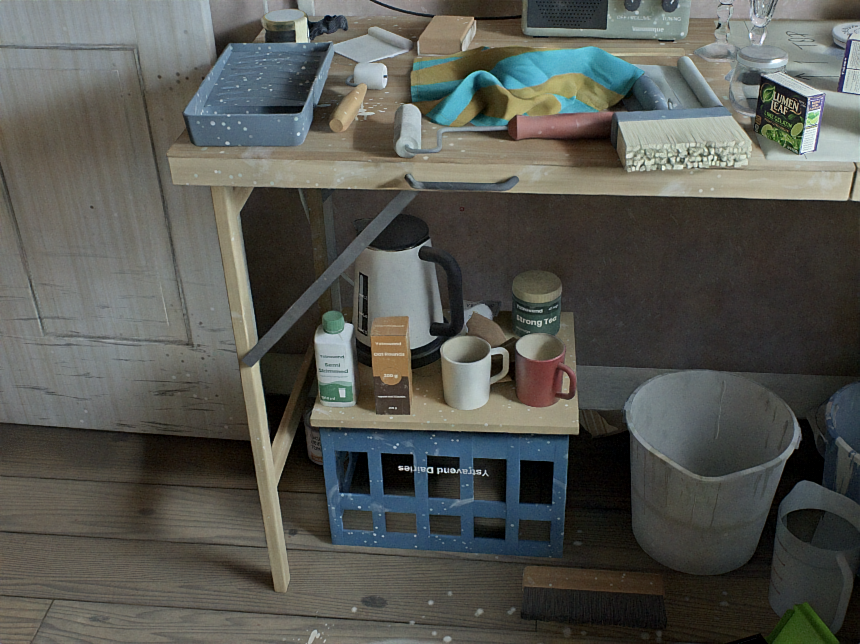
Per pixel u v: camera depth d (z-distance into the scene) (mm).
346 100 1340
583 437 2054
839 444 1640
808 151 1226
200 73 1643
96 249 1859
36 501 1943
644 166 1192
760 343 2019
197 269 1850
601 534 1832
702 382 1816
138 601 1732
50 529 1880
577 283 1990
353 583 1752
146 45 1630
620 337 2046
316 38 1639
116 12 1608
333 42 1621
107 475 1998
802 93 1195
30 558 1821
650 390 1792
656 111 1249
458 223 1947
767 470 1601
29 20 1635
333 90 1448
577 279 1985
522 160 1239
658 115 1238
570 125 1265
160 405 2039
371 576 1764
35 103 1716
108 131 1725
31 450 2067
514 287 1777
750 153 1192
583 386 2105
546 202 1903
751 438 1812
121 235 1835
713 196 1238
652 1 1539
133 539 1855
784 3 1665
